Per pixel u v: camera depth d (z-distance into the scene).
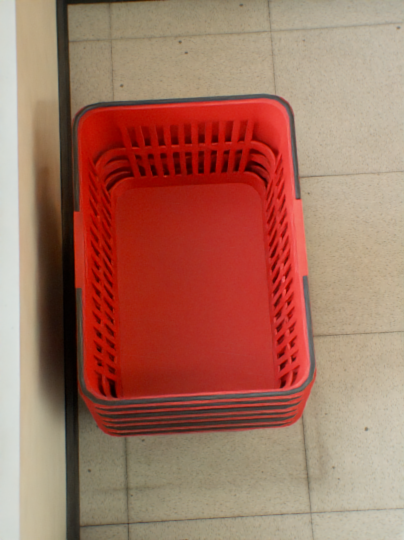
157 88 2.165
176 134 1.727
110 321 1.756
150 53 2.187
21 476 1.405
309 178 2.107
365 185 2.102
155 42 2.194
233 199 1.847
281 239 1.699
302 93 2.160
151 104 1.644
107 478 1.941
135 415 1.595
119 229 1.832
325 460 1.948
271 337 1.776
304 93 2.160
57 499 1.730
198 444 1.957
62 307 1.920
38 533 1.523
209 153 1.768
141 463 1.948
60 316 1.885
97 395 1.519
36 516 1.512
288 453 1.952
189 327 1.781
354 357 2.003
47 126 1.862
